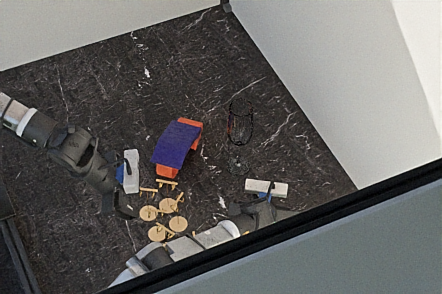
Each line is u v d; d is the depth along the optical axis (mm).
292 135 2152
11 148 2110
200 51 2331
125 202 1731
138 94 2229
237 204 1905
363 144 1945
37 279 1884
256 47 2344
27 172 2065
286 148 2126
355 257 790
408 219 781
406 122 1732
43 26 2225
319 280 792
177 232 1966
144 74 2274
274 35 2210
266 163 2095
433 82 1590
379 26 1704
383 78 1759
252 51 2335
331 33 1908
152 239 1949
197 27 2389
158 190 2039
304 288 791
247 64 2304
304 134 2155
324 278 794
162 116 2184
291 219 733
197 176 2067
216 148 2122
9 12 2144
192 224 1981
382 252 809
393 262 837
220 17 2416
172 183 1935
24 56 2271
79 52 2321
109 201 1690
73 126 1610
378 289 871
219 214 1999
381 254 811
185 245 1630
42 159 2091
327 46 1948
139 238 1954
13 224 1936
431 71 1584
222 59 2314
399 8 1613
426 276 902
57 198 2019
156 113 2190
